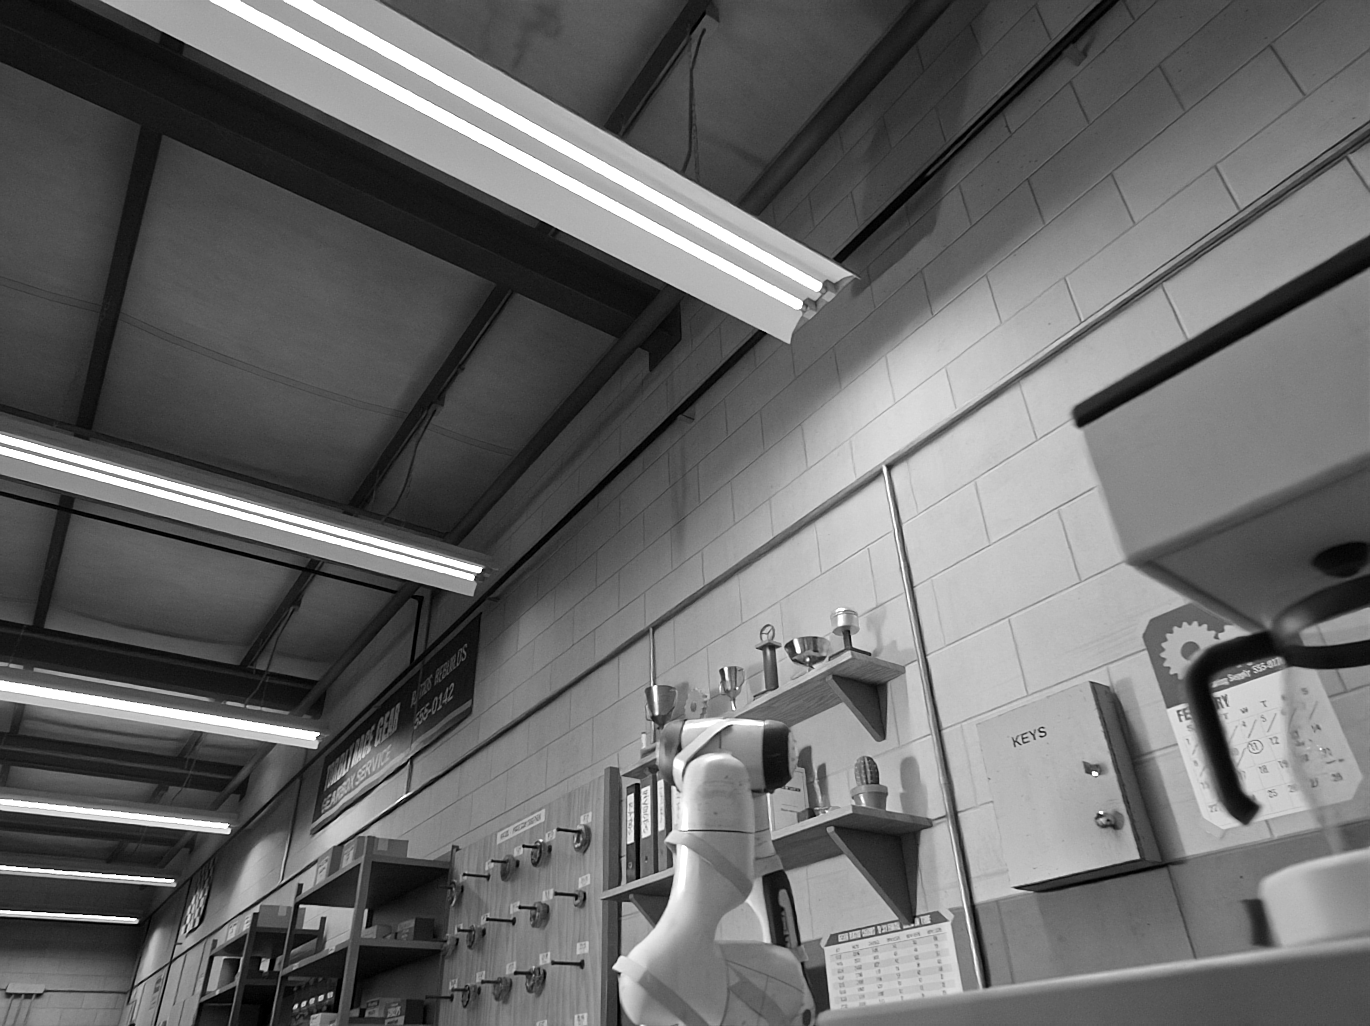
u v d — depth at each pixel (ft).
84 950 41.885
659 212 8.482
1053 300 7.803
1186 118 7.209
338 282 14.314
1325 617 1.604
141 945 42.632
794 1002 3.972
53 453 12.170
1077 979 1.367
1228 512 1.636
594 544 14.055
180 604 23.018
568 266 13.519
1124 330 7.113
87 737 30.652
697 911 3.971
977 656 7.375
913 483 8.578
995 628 7.307
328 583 22.555
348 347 15.552
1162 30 7.672
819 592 9.254
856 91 10.010
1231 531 1.671
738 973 3.917
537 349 15.849
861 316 10.030
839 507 9.384
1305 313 1.641
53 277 14.095
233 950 20.816
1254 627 2.032
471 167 7.865
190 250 13.755
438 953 14.235
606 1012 9.839
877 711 8.041
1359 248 1.604
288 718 21.215
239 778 29.372
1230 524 1.649
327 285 14.355
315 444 17.788
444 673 17.939
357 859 14.201
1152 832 5.794
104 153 12.378
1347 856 1.343
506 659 15.657
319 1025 13.937
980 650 7.367
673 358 13.651
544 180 8.111
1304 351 1.621
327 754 24.022
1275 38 6.756
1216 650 1.794
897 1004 1.618
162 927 38.913
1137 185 7.417
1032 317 7.946
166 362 15.747
